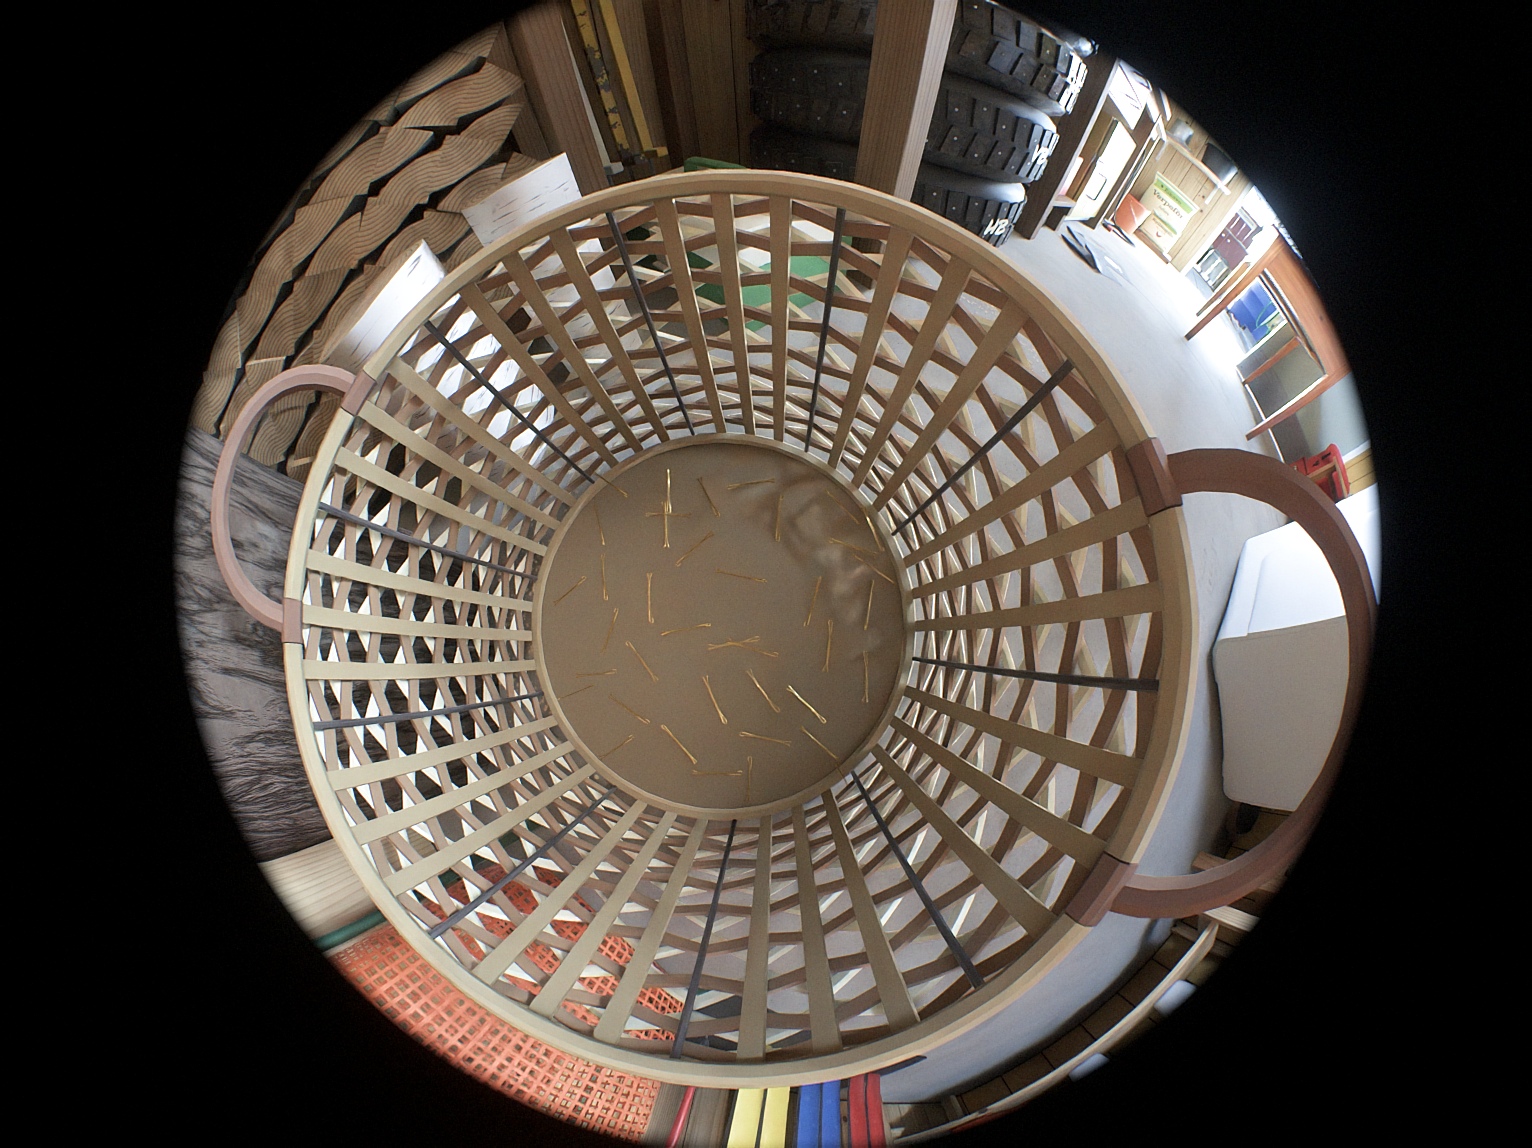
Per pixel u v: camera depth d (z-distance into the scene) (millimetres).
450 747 162
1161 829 247
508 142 194
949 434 393
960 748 314
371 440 282
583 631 334
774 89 231
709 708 319
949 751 195
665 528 355
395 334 93
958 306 131
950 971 63
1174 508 67
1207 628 328
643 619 337
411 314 94
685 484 368
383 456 131
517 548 304
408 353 113
